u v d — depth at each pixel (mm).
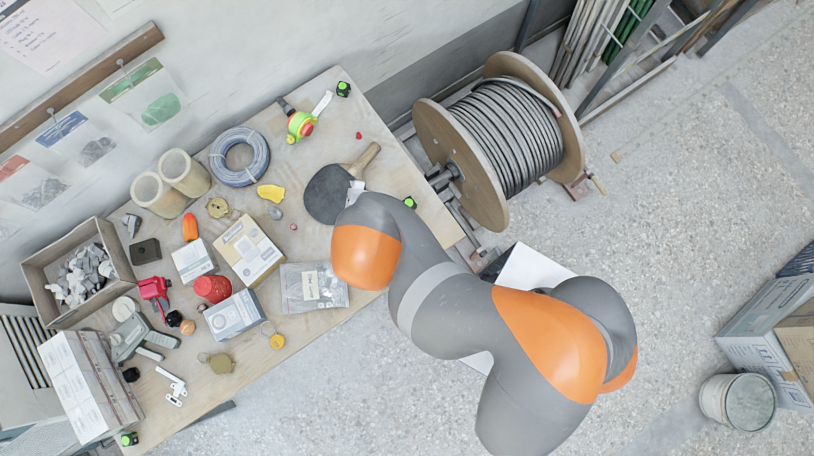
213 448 1915
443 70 1955
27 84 802
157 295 1214
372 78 1660
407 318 708
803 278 1814
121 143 1127
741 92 2258
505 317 612
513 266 1377
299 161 1344
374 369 1988
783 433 1925
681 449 1918
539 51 2247
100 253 1241
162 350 1239
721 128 2215
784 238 2106
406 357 1999
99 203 1270
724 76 2272
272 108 1376
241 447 1918
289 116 1362
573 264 2078
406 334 730
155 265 1284
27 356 1174
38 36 737
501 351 606
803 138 2212
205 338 1247
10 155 910
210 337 1248
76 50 814
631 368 894
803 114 2240
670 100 2240
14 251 1178
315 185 1318
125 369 1227
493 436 593
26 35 720
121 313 1217
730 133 2210
